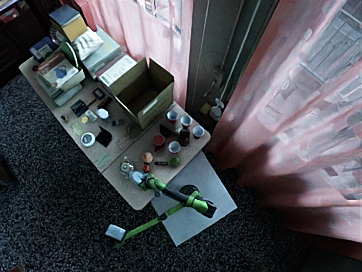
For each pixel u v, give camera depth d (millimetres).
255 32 980
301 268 1906
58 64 1508
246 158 1868
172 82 1388
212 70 1498
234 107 1332
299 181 1403
